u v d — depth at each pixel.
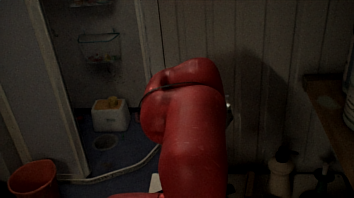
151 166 2.385
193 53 0.857
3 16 1.691
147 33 0.843
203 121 0.395
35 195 1.955
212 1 0.782
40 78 1.872
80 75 2.839
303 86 0.849
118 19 2.538
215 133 0.385
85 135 2.780
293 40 0.815
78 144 2.152
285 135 0.971
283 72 0.861
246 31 0.812
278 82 0.878
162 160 0.360
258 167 1.044
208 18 0.806
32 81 1.888
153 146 2.573
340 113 0.701
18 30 1.725
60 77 1.902
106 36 2.622
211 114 0.417
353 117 0.636
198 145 0.351
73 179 2.286
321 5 0.762
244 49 0.837
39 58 1.803
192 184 0.339
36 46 1.765
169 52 0.861
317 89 0.788
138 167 2.372
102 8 2.503
